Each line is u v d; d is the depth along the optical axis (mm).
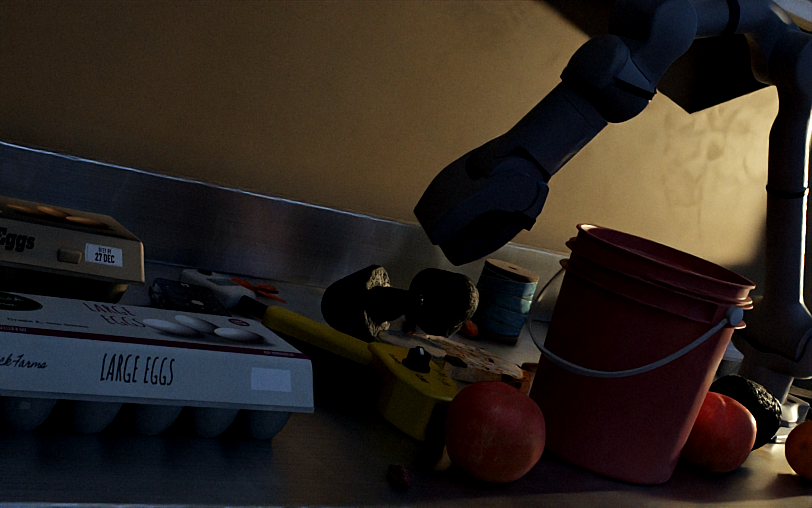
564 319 1129
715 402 1219
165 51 1341
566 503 1004
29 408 792
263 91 1426
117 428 859
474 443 963
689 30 1251
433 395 1031
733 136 1929
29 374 779
